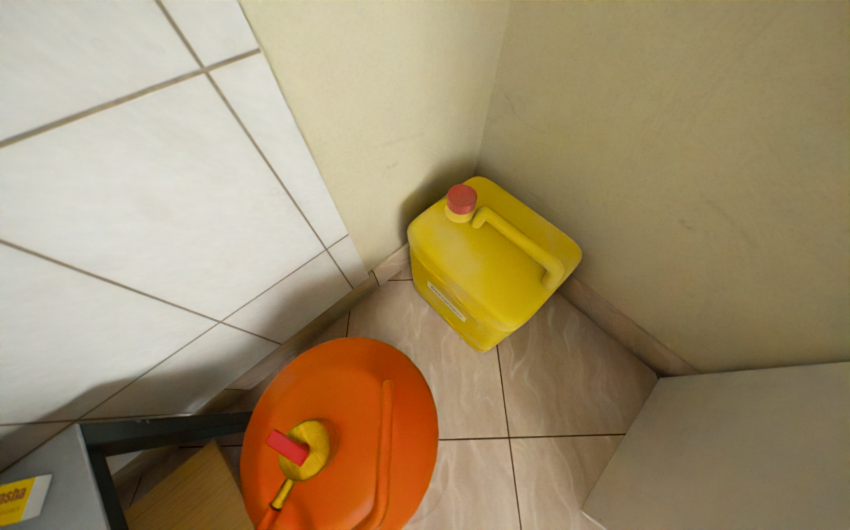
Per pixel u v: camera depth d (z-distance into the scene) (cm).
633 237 51.1
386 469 24.8
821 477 30.7
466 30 39.7
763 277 39.8
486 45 44.7
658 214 45.2
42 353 27.8
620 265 57.2
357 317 73.6
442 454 59.6
